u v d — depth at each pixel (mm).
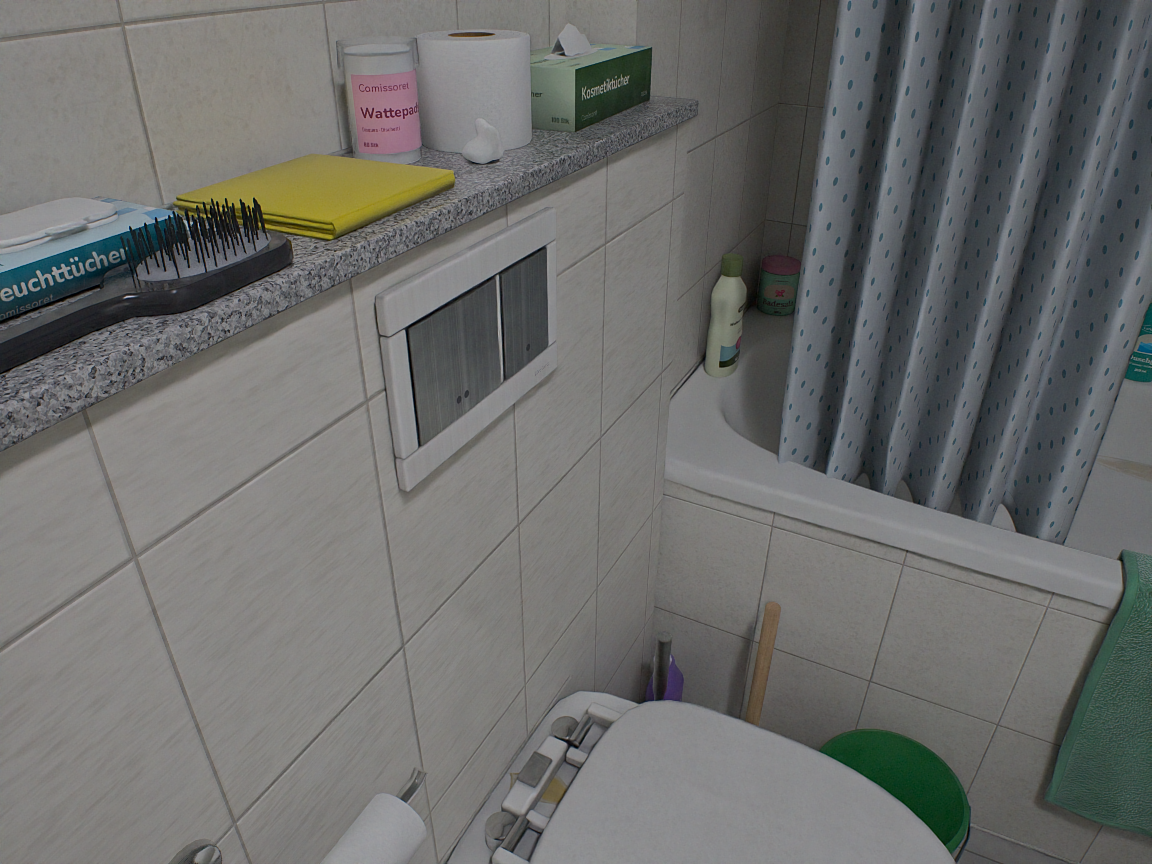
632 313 1023
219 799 555
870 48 1031
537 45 1008
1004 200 1005
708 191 1420
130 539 441
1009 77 1035
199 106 612
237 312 455
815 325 1205
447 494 732
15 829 414
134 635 458
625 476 1150
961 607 1185
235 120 644
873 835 886
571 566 1049
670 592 1447
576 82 812
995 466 1146
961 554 1138
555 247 768
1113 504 1631
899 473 1314
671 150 1006
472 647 851
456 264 631
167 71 580
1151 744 1104
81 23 516
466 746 898
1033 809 1290
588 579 1118
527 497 882
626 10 1011
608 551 1164
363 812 616
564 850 873
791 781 946
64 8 503
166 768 504
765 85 1574
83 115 534
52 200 530
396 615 704
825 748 1276
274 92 672
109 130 553
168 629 480
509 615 915
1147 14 881
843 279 1232
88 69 528
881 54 1068
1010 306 1180
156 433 440
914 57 960
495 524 830
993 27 920
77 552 413
